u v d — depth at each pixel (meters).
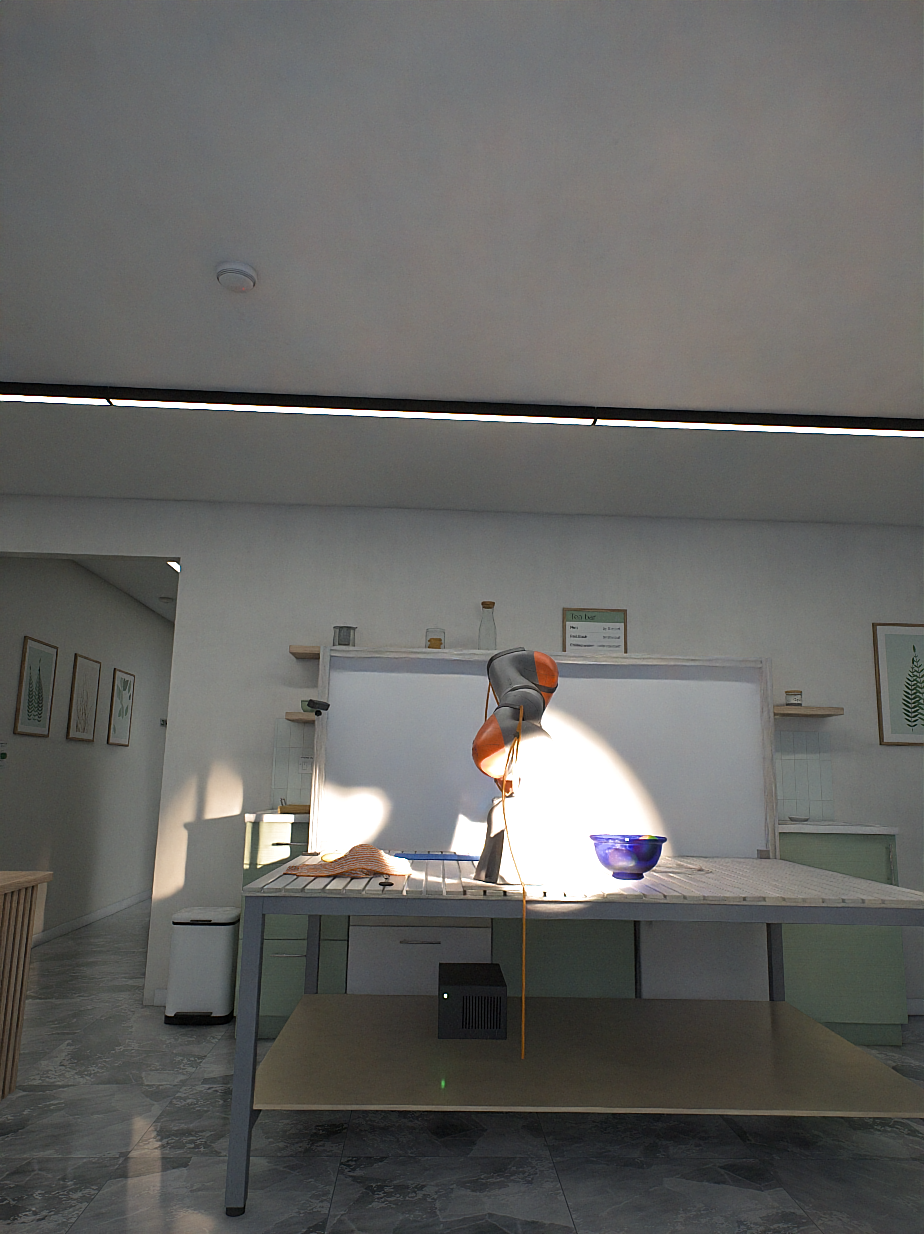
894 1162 2.587
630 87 1.812
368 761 3.652
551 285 2.529
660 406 3.318
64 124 1.953
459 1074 2.526
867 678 4.588
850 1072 2.633
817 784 4.471
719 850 3.639
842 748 4.518
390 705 3.696
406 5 1.634
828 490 4.211
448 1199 2.287
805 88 1.808
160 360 3.040
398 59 1.755
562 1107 2.291
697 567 4.650
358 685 3.706
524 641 4.536
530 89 1.822
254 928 2.297
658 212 2.200
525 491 4.314
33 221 2.296
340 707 3.688
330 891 2.310
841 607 4.649
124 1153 2.529
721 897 2.342
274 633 4.481
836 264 2.404
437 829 3.614
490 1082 2.465
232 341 2.895
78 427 3.645
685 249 2.349
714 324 2.724
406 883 2.562
